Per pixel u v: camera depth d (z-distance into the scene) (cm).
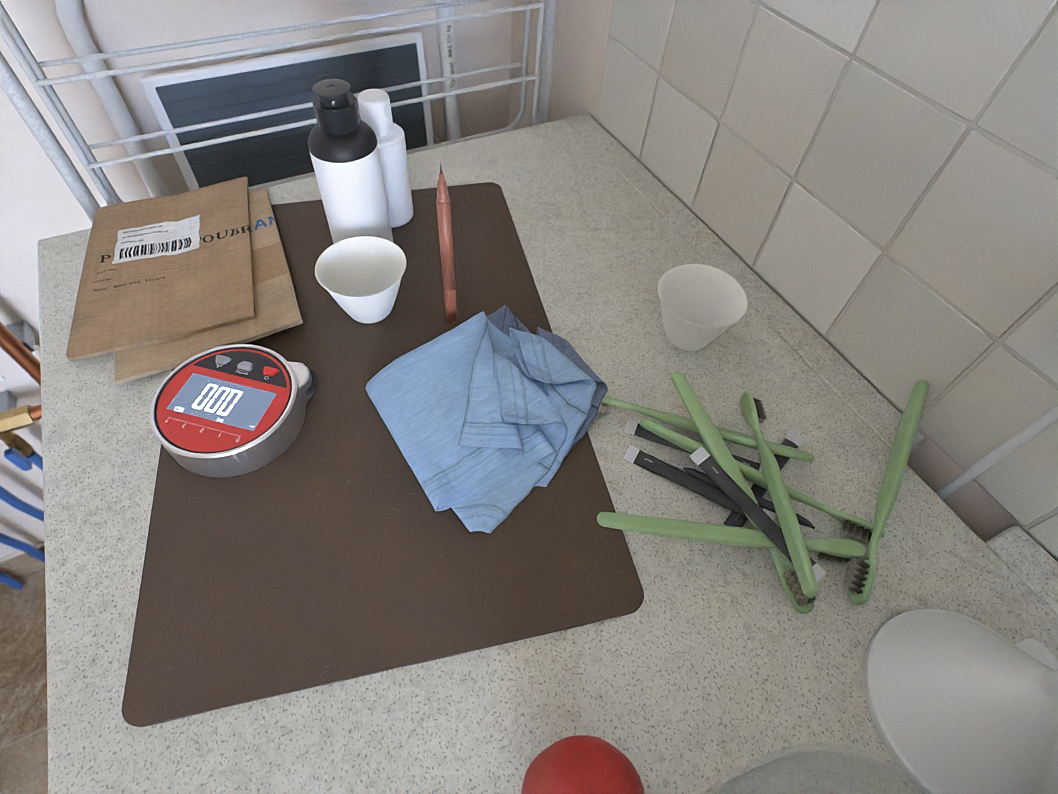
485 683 34.5
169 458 42.1
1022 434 37.6
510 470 41.5
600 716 33.7
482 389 44.1
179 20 67.3
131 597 36.5
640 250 58.7
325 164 46.4
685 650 36.1
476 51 85.9
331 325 50.5
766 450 41.9
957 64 36.0
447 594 37.2
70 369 46.9
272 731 32.5
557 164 67.1
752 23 48.2
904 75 38.9
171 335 47.9
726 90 52.8
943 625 35.2
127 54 55.1
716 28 51.5
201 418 41.1
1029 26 32.4
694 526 38.2
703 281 50.5
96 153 73.3
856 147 43.6
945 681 32.0
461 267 55.6
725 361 50.4
